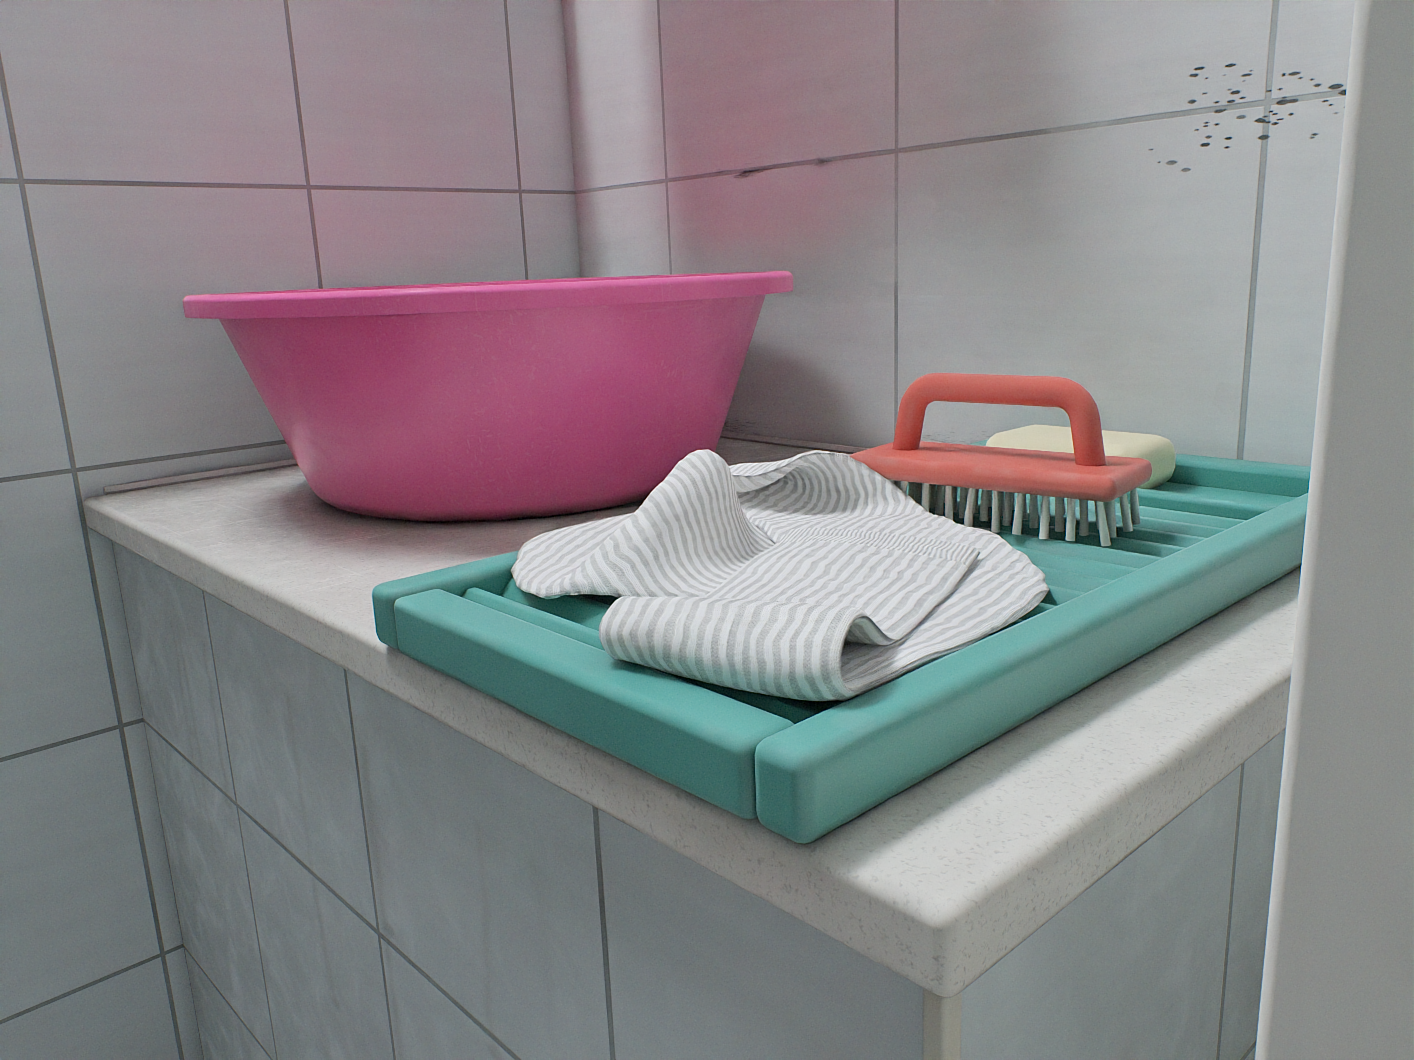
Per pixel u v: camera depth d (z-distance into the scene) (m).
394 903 0.529
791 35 0.809
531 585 0.434
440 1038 0.519
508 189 0.988
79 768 0.813
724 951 0.336
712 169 0.896
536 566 0.453
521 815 0.416
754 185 0.865
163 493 0.788
